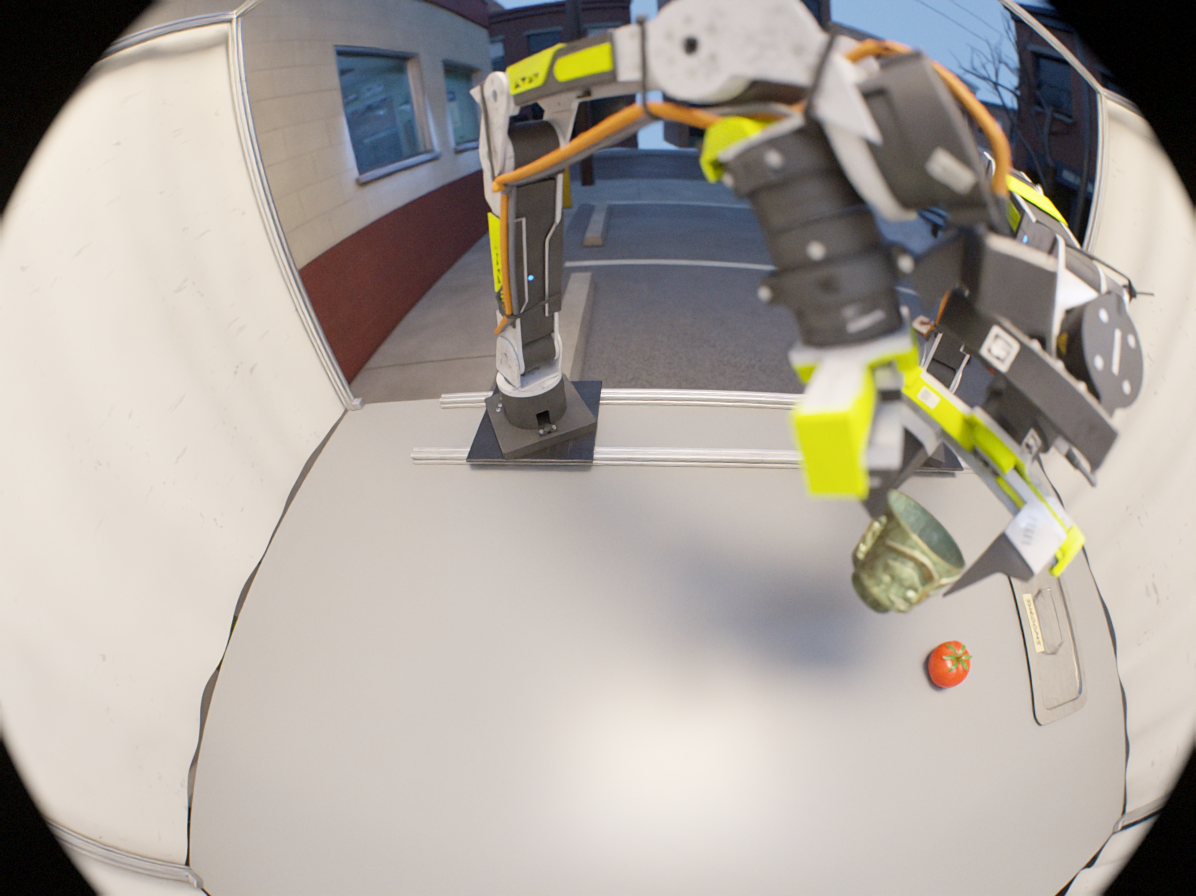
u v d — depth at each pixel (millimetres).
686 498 541
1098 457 84
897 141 77
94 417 199
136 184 151
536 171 228
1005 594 376
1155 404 172
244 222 387
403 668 402
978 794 218
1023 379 121
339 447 663
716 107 155
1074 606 319
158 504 315
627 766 330
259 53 616
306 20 715
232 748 300
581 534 514
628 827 287
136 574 258
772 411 648
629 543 501
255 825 236
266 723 335
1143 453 218
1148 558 190
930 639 367
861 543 230
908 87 59
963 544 443
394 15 1345
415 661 408
